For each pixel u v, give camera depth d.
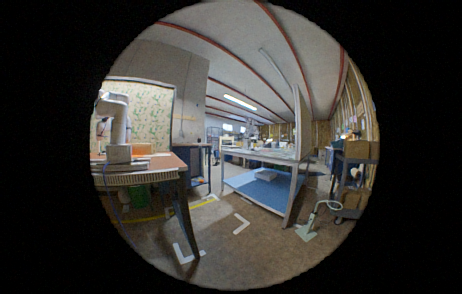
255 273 0.342
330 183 1.649
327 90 2.502
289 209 0.765
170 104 0.969
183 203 0.443
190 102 1.781
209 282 0.252
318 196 1.276
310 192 1.465
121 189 0.807
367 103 0.720
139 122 0.748
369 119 0.772
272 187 1.403
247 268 0.396
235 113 6.706
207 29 1.077
